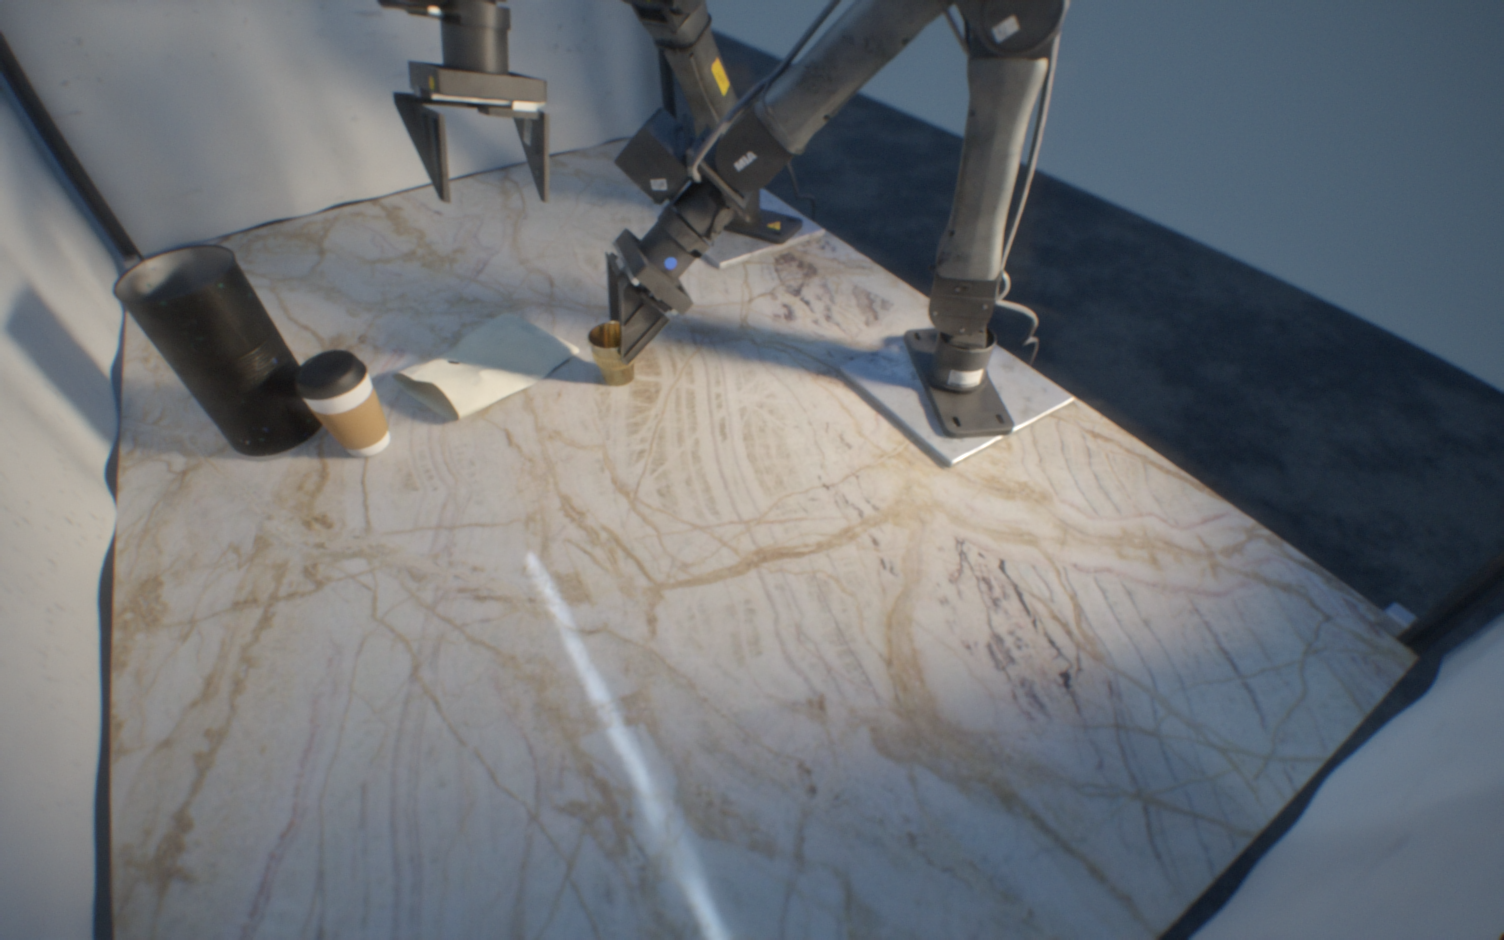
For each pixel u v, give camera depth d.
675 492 0.675
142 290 0.625
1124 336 2.218
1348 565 1.575
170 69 0.917
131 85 0.900
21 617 0.484
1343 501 1.712
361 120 1.075
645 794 0.478
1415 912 0.209
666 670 0.543
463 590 0.599
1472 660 0.475
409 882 0.442
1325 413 1.944
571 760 0.495
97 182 0.948
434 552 0.629
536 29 1.127
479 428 0.746
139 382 0.814
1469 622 1.456
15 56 0.818
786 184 3.056
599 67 1.217
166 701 0.531
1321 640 0.548
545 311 0.903
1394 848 0.277
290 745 0.506
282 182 1.069
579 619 0.577
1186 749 0.491
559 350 0.826
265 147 1.028
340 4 0.974
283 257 1.018
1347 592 0.579
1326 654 0.539
